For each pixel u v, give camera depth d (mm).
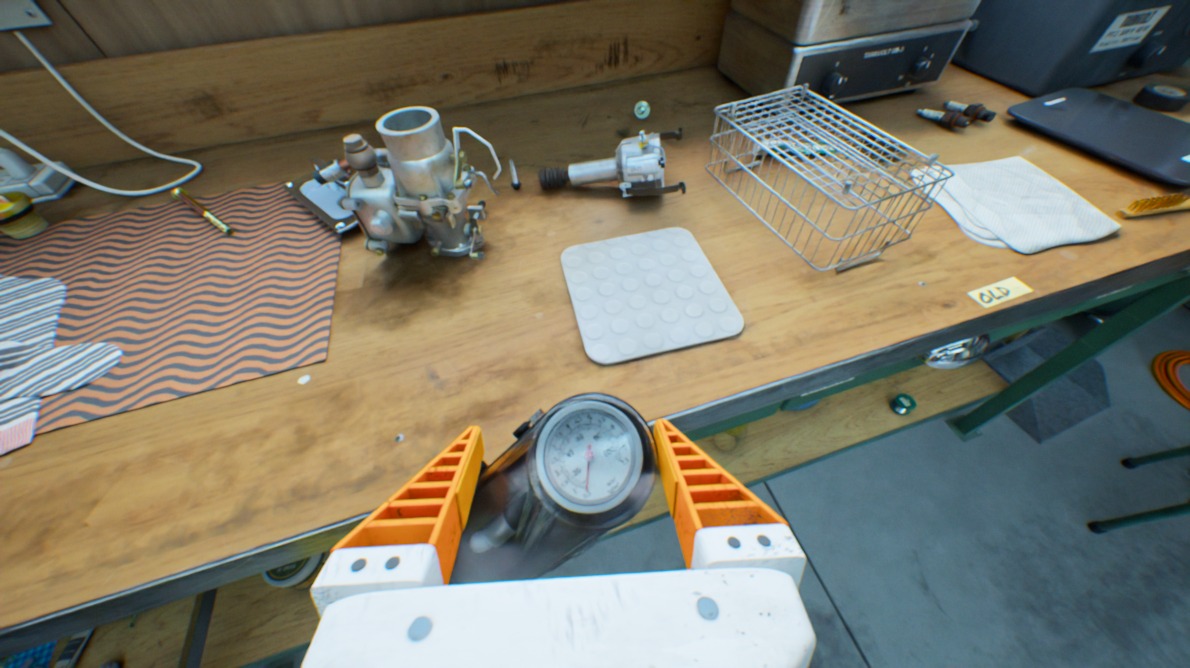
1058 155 539
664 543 1054
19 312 410
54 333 392
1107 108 578
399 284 424
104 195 547
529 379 348
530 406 332
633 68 725
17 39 498
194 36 542
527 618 106
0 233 497
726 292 398
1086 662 886
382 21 589
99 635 803
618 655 98
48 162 500
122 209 525
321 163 492
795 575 134
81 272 449
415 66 625
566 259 435
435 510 151
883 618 944
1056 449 1175
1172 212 460
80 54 523
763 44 591
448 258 447
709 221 474
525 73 678
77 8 494
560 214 491
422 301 408
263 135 630
